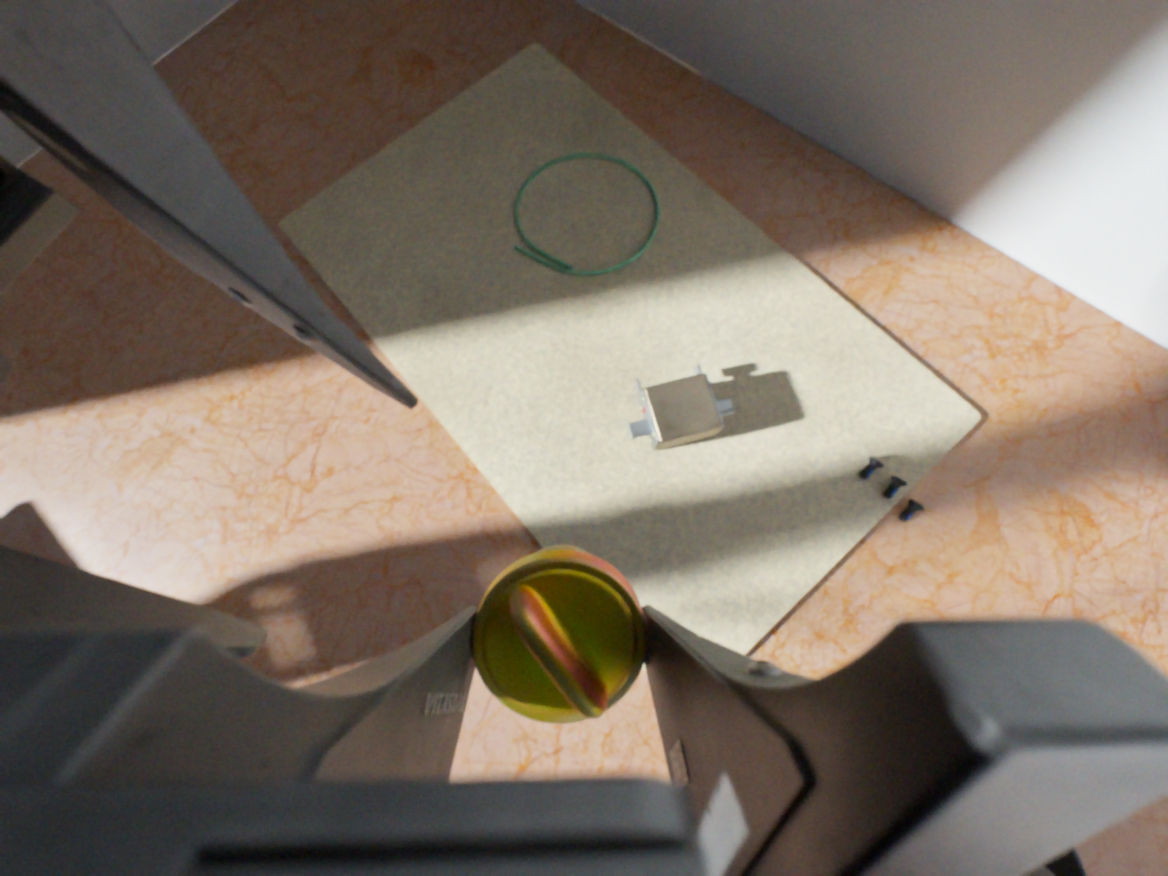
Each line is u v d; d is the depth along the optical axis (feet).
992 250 1.239
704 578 1.058
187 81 1.559
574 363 1.209
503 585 0.416
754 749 0.217
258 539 1.151
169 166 0.229
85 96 0.196
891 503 1.077
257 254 0.275
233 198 0.256
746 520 1.085
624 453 1.141
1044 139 1.004
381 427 1.208
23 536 1.186
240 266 0.270
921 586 1.041
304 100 1.509
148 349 1.305
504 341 1.236
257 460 1.204
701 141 1.381
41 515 1.198
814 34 1.151
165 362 1.292
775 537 1.072
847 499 1.084
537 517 1.113
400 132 1.453
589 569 0.416
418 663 0.289
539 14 1.548
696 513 1.095
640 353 1.206
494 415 1.185
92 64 0.194
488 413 1.187
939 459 1.096
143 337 1.316
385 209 1.366
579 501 1.118
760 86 1.344
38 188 0.312
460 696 0.391
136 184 0.221
